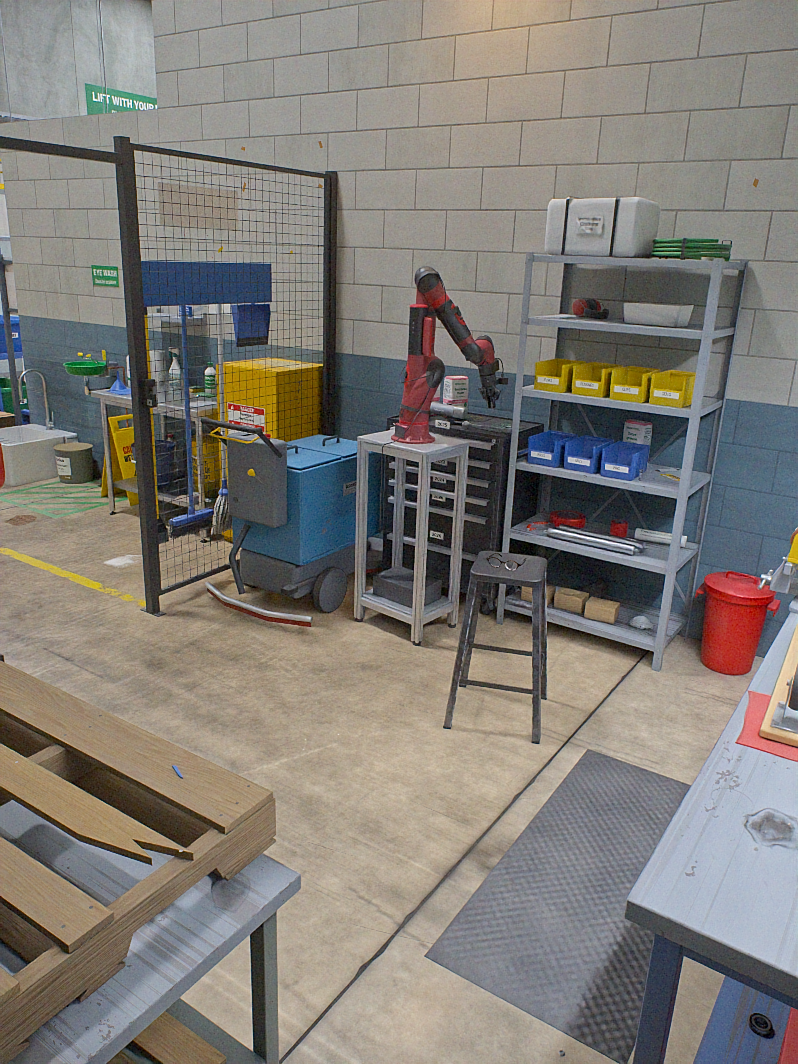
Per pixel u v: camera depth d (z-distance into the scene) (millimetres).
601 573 4295
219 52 4851
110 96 22373
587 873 2485
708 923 1140
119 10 22073
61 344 6401
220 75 4889
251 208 5006
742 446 3744
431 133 4221
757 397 3656
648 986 1232
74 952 1291
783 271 3476
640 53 3578
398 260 4517
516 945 2214
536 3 3771
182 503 5258
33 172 6078
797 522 3692
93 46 21678
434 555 4282
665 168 3636
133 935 1460
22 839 1684
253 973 1661
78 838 1527
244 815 1600
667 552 3816
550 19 3754
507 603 4138
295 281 4530
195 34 4918
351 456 4534
